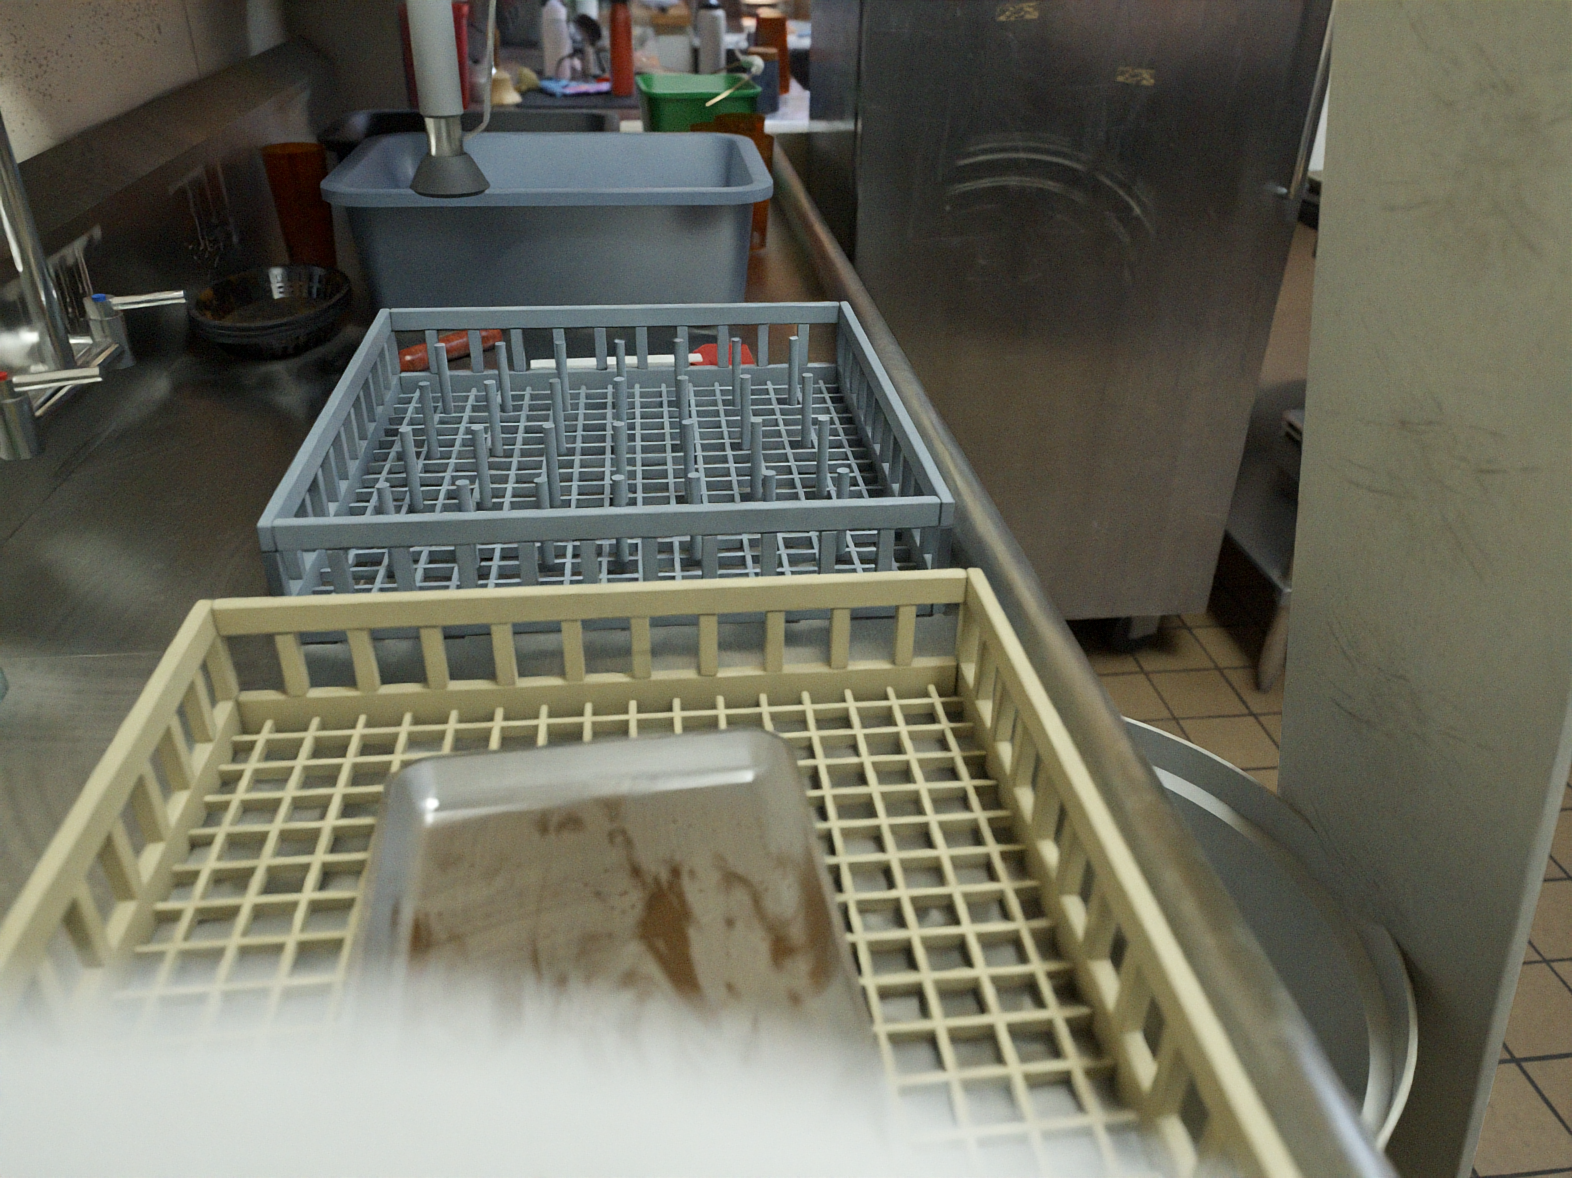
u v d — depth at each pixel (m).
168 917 0.636
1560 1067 1.613
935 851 0.683
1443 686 0.755
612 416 1.252
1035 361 2.021
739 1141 0.057
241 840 0.689
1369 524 0.806
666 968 0.603
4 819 0.710
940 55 1.753
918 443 0.976
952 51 1.753
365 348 1.146
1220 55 1.801
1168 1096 0.510
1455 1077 0.841
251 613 0.737
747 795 0.720
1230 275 1.984
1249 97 1.838
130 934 0.605
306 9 2.145
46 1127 0.055
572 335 1.495
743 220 1.463
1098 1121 0.535
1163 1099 0.511
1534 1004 1.705
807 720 0.790
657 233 1.451
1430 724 0.779
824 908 0.612
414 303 1.467
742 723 0.807
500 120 2.027
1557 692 0.644
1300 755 0.992
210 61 1.739
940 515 0.892
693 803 0.713
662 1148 0.056
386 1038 0.059
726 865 0.668
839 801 0.728
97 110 1.366
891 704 0.806
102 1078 0.057
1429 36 0.641
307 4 2.142
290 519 0.837
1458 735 0.749
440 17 0.892
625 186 1.746
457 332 1.405
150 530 1.027
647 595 0.764
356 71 2.206
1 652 0.861
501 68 2.546
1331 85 0.744
